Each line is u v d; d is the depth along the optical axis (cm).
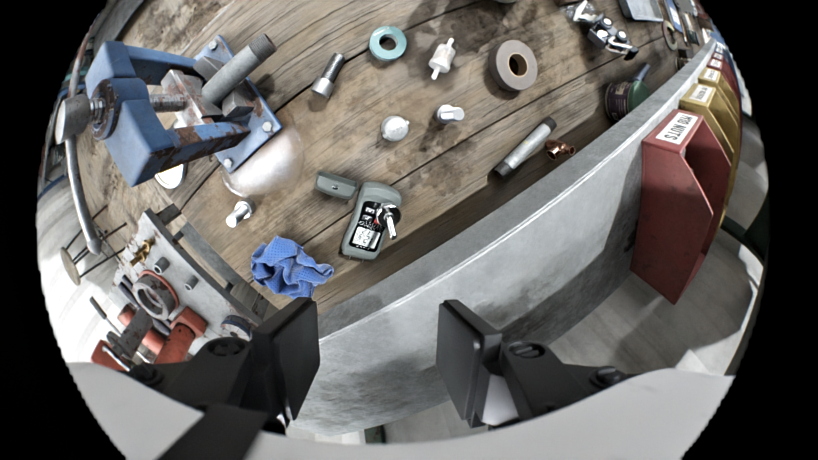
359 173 36.6
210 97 21.0
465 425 24.5
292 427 32.7
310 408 20.7
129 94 8.4
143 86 9.9
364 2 25.1
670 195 12.4
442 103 34.1
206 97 20.7
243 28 22.8
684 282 12.6
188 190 31.0
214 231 35.2
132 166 10.0
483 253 14.6
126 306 43.7
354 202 38.5
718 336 8.2
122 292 41.3
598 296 22.1
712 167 10.2
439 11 27.3
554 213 14.4
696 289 14.6
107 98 6.4
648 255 17.7
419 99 33.3
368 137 34.5
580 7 25.9
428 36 29.0
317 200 37.1
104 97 6.5
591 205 15.0
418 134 35.7
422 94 33.0
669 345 15.0
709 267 14.1
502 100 35.4
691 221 10.6
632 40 31.6
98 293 72.9
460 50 30.7
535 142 37.0
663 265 15.5
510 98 35.4
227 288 111.5
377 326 15.6
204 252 104.7
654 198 14.5
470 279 15.3
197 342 58.6
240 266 39.2
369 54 29.0
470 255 14.7
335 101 31.2
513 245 14.8
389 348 17.1
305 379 6.1
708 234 12.8
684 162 9.7
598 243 17.3
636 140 13.4
